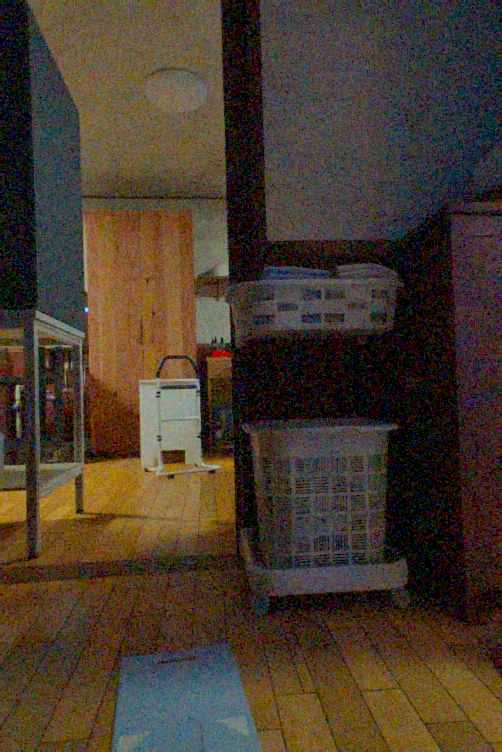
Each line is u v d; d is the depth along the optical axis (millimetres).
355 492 1224
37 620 1236
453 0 1650
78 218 2309
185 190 4759
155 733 811
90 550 1764
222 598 1322
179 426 3767
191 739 797
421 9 1641
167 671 986
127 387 4340
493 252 1191
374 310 1254
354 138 1612
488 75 1653
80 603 1324
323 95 1608
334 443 1211
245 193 1623
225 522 2072
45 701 914
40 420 4262
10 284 1697
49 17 2583
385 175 1617
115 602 1321
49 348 4538
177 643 1098
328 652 1044
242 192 1622
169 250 4401
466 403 1163
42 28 2657
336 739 793
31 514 1705
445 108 1639
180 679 958
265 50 1596
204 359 4879
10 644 1125
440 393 1280
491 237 1192
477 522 1158
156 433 3753
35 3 2494
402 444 1519
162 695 911
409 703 876
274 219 1584
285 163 1592
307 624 1167
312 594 1332
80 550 1768
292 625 1166
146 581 1458
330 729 817
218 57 2901
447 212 1167
